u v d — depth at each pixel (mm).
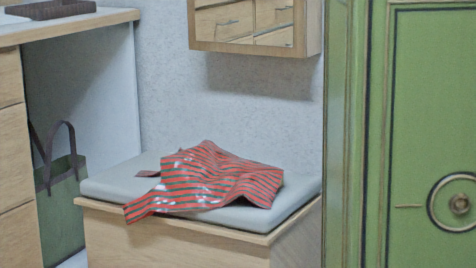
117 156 2560
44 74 2630
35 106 2696
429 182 1438
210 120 2367
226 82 2298
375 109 1389
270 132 2267
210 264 1960
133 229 2066
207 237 1941
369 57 1362
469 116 1403
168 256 2028
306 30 2000
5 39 1893
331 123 1651
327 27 1654
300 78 2166
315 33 2052
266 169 2009
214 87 2325
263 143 2290
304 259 2060
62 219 2370
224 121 2341
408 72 1372
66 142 2666
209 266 1964
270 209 1869
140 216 1978
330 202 1703
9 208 2007
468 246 1484
